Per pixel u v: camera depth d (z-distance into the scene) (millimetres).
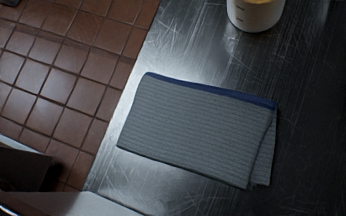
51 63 1605
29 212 248
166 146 476
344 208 432
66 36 1629
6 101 1601
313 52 489
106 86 1527
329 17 497
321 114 466
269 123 463
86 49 1590
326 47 487
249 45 508
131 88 525
